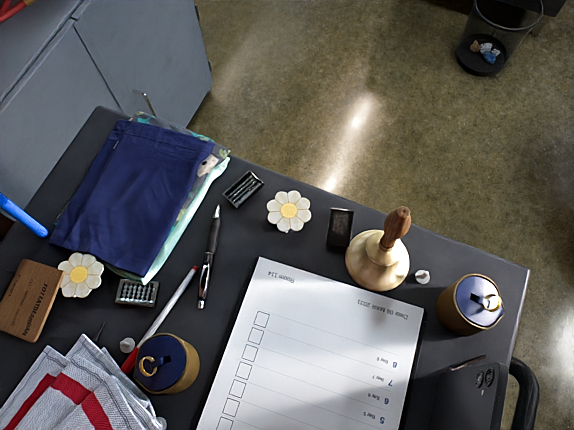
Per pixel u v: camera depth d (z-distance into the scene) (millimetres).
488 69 1974
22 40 1018
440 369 538
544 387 1482
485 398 389
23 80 980
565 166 1794
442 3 2127
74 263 566
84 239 587
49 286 553
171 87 1574
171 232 599
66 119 1140
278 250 596
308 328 554
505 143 1835
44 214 617
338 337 550
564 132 1854
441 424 477
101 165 637
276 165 1801
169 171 627
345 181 1772
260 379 532
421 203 1735
